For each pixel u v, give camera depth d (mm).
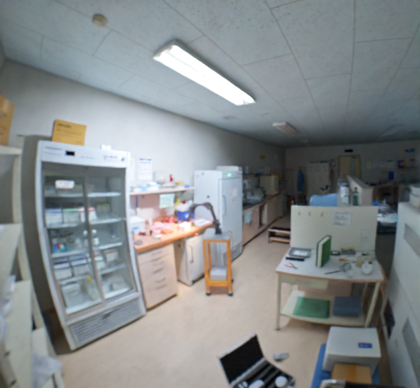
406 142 5696
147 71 1351
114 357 482
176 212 2442
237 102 2168
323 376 488
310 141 5864
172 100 2091
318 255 1255
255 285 1926
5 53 494
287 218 5202
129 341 683
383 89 1680
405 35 831
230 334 1049
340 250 1465
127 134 1873
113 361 448
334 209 1574
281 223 4727
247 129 3927
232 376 546
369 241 1361
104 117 1594
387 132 3983
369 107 2303
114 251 1180
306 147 7527
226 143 3902
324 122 3257
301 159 7542
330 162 6983
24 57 638
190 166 2862
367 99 2010
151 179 2145
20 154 470
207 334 1014
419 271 636
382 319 908
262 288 1857
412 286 654
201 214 2619
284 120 3149
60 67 957
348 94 1903
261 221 4351
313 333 1021
